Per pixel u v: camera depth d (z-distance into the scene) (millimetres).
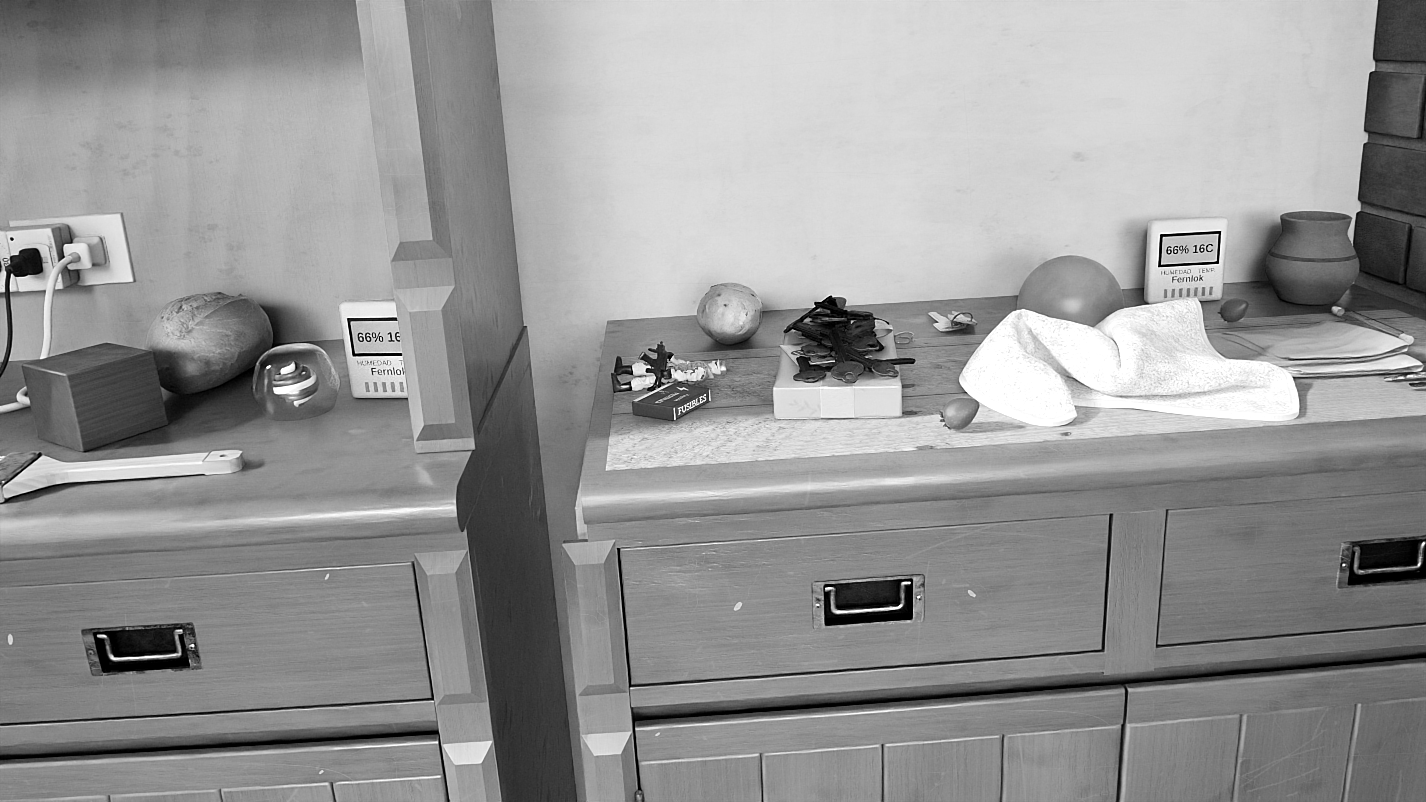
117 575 818
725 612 849
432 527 794
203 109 1149
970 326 1136
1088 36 1176
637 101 1175
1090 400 884
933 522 835
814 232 1223
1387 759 917
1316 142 1219
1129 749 902
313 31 1133
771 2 1153
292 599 831
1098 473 804
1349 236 1251
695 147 1192
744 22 1157
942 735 889
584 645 842
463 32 961
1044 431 836
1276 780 918
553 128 1179
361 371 998
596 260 1221
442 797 886
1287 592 867
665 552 833
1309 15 1179
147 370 942
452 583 823
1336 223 1110
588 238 1214
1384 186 1188
